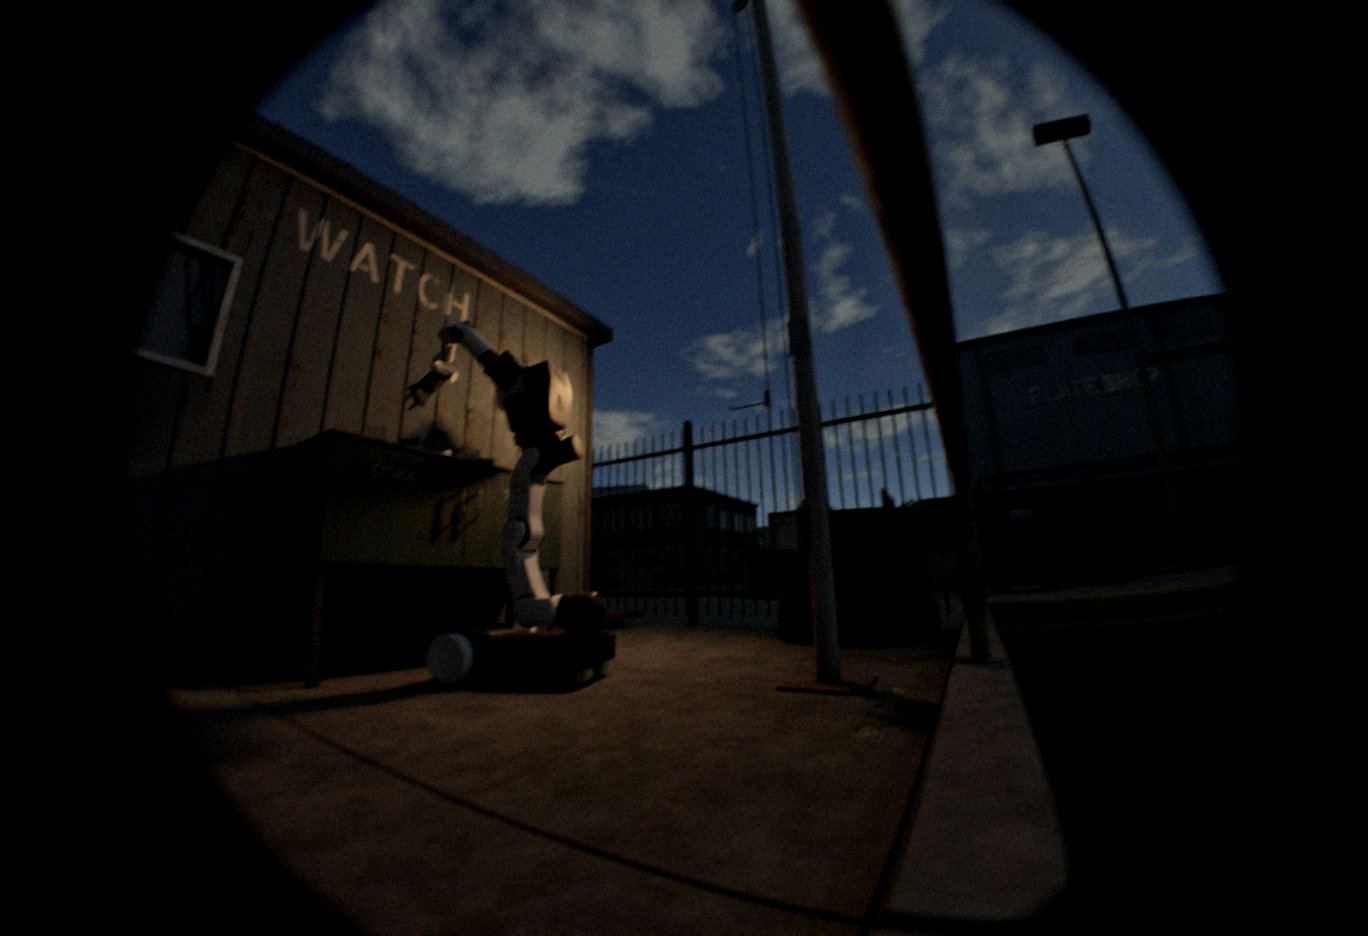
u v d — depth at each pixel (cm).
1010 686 95.1
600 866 63.4
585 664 190.5
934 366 51.8
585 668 190.2
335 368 228.1
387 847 64.4
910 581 281.1
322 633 207.8
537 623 205.1
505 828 73.9
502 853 65.9
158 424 160.3
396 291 261.7
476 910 51.6
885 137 23.6
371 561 197.6
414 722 133.7
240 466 187.8
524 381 226.7
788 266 214.1
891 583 277.3
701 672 213.9
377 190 242.4
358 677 196.6
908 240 31.7
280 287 208.0
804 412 198.4
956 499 136.5
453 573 272.4
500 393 228.4
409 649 241.8
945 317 42.5
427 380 228.5
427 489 225.0
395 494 211.0
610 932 49.0
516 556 214.4
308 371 217.2
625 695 172.6
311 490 192.7
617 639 347.9
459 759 105.3
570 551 355.0
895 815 74.5
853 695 160.4
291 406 209.0
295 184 214.2
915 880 34.4
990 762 57.0
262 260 200.9
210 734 100.8
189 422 171.5
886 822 72.4
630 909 53.5
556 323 374.1
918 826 43.3
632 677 206.0
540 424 227.7
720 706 154.0
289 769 89.6
